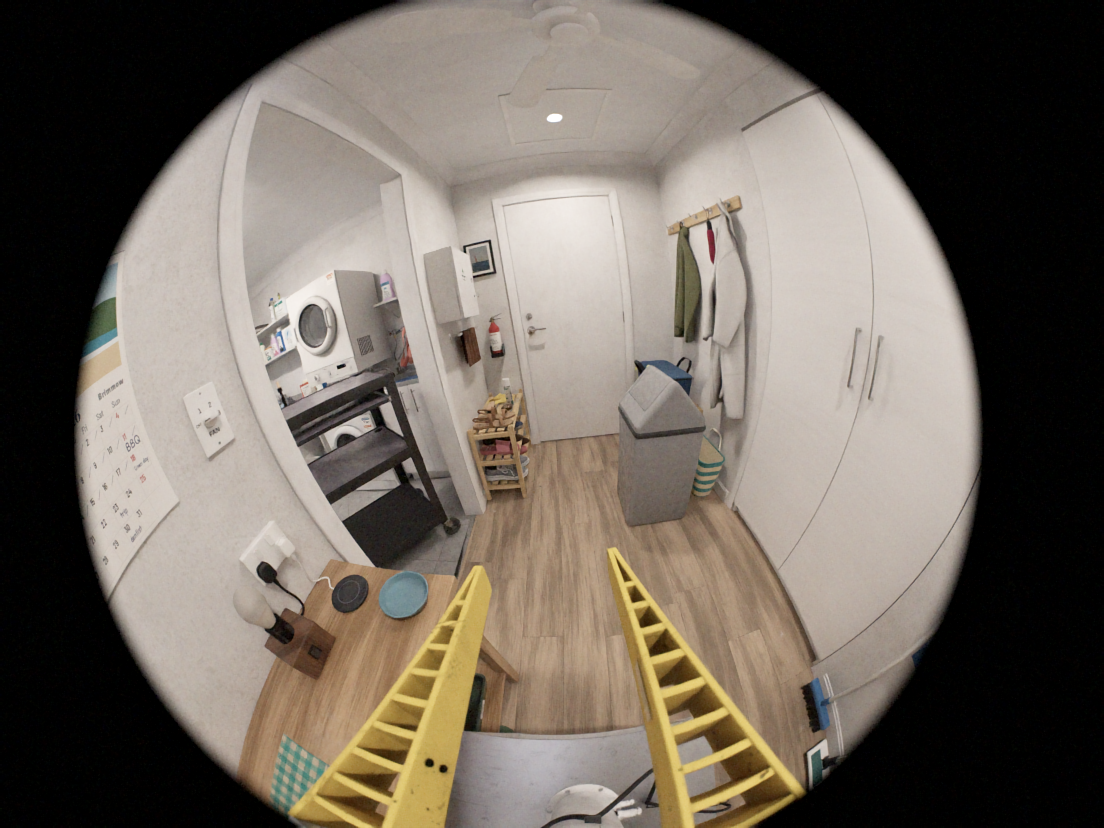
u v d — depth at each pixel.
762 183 0.474
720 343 1.044
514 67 0.354
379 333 1.906
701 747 0.171
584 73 0.387
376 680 0.256
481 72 0.367
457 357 1.575
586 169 1.321
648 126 0.770
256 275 1.457
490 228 1.612
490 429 1.634
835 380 0.509
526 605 1.107
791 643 0.528
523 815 0.114
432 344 1.211
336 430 1.818
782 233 0.532
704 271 1.227
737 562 1.018
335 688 0.225
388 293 1.692
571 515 1.603
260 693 0.150
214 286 0.202
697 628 0.809
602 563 1.252
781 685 0.396
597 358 2.064
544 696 0.706
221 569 0.210
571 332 1.979
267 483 0.365
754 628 0.689
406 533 1.373
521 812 0.121
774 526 0.897
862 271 0.244
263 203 0.636
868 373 0.346
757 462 1.061
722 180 0.696
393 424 1.894
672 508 1.342
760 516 1.019
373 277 1.763
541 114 0.745
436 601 0.400
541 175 1.375
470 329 1.640
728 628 0.749
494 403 1.946
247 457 0.323
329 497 0.969
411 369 2.159
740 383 1.088
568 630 0.962
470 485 1.608
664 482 1.257
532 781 0.186
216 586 0.186
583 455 2.171
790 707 0.281
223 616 0.173
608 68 0.328
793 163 0.256
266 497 0.357
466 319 1.796
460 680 0.059
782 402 0.837
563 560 1.315
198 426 0.210
